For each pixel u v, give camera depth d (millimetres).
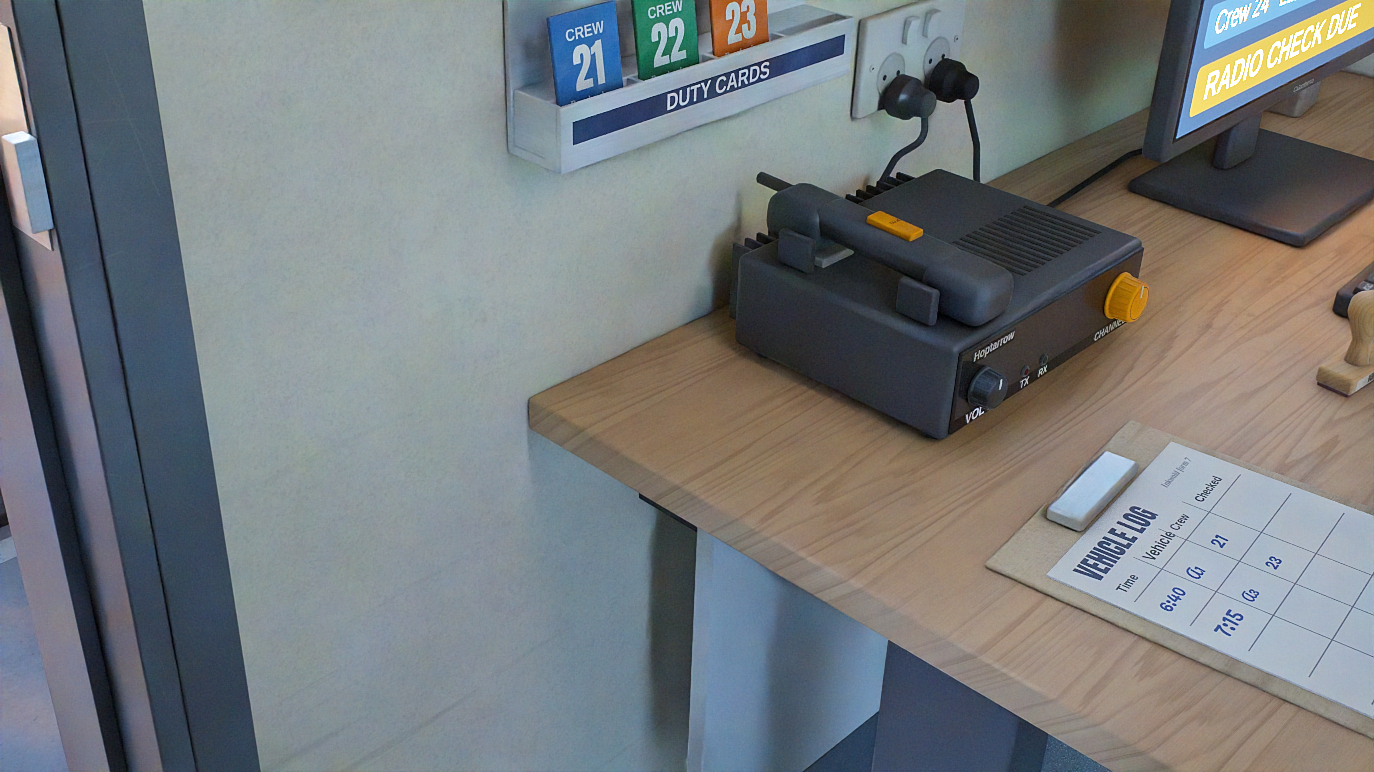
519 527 1162
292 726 1060
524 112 982
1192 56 1233
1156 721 832
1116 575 936
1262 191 1455
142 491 878
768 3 1139
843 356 1093
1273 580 936
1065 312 1117
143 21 771
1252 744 819
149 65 783
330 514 1011
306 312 933
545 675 1259
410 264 981
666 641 1377
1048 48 1487
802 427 1085
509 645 1208
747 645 1224
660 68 1025
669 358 1166
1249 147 1512
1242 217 1403
